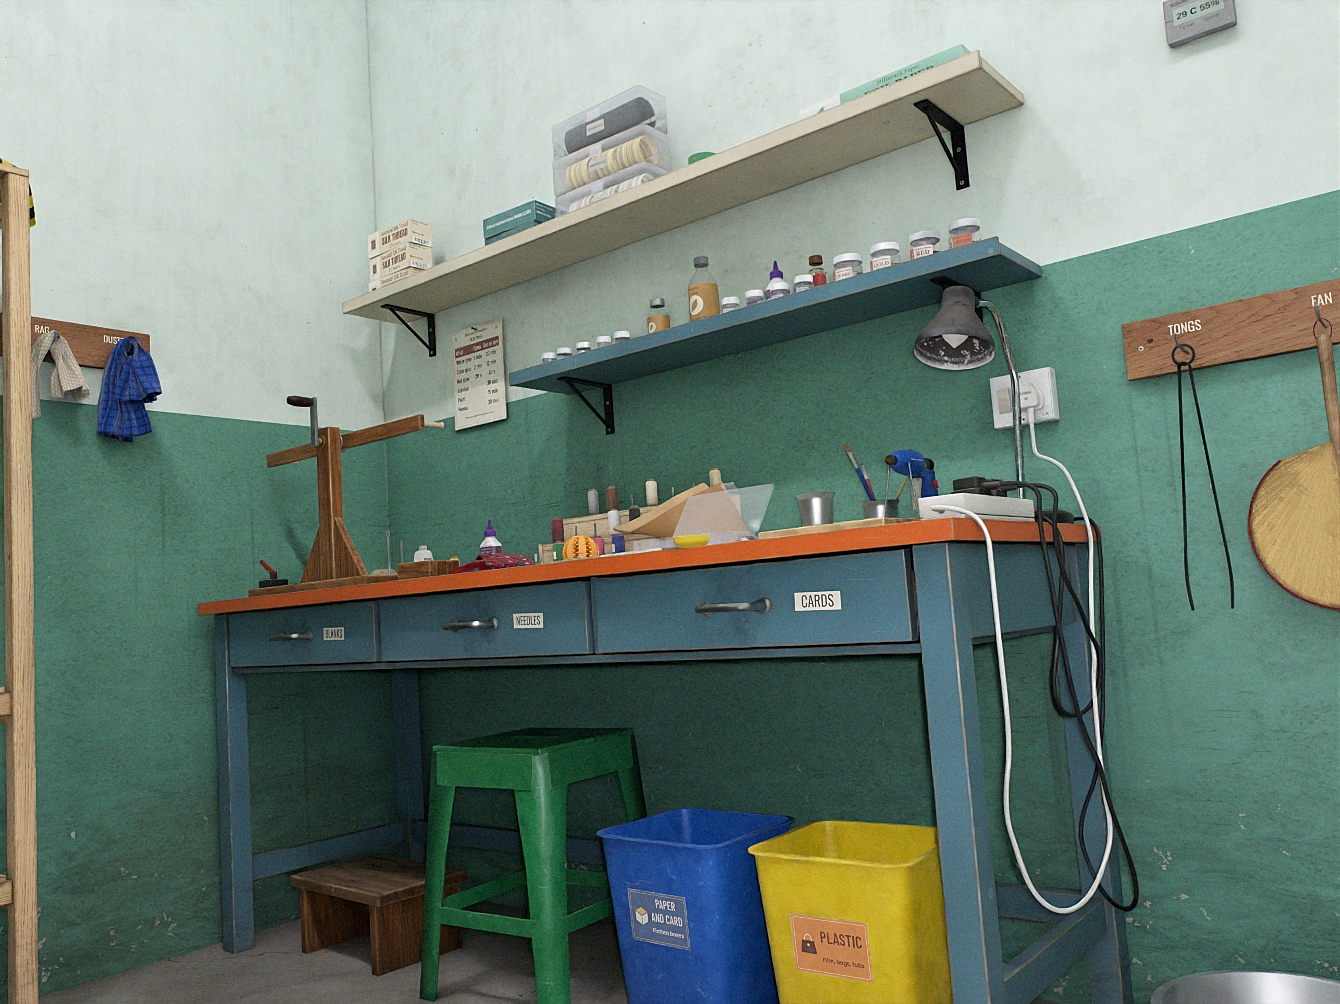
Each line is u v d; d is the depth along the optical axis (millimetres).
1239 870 1566
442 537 2734
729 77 2201
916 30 1937
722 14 2218
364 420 2854
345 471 2790
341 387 2810
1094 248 1725
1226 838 1578
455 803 2669
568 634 1700
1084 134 1741
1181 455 1578
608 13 2423
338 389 2802
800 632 1429
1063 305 1754
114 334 2346
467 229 2710
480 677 2625
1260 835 1550
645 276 2328
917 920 1423
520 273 2503
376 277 2733
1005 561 1470
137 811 2288
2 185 1965
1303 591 1481
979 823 1281
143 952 2265
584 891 2384
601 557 1623
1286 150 1557
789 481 2078
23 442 1918
